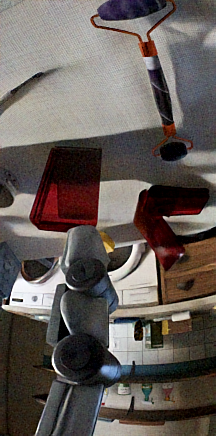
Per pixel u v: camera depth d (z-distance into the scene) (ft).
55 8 0.260
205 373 2.910
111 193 0.757
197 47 0.323
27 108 0.478
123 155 0.614
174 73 0.392
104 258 0.232
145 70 0.392
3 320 6.030
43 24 0.292
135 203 0.801
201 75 0.384
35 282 4.528
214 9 0.226
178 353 3.884
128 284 3.772
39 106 0.476
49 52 0.356
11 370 4.993
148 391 3.177
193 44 0.319
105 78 0.417
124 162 0.636
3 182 0.623
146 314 3.163
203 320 4.165
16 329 6.110
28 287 4.692
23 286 4.775
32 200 0.792
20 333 5.947
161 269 3.584
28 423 3.307
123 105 0.474
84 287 0.169
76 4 0.256
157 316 3.552
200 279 3.137
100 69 0.398
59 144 0.579
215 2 0.208
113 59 0.375
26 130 0.536
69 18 0.286
